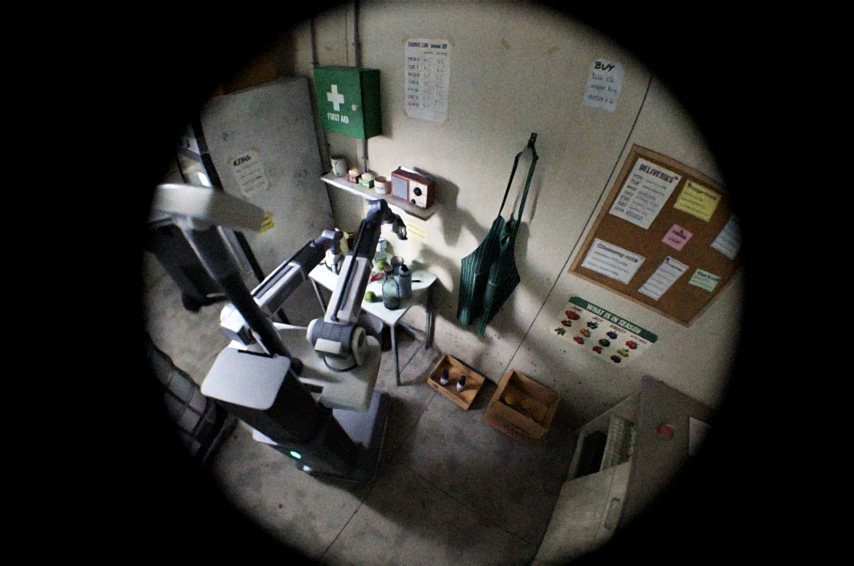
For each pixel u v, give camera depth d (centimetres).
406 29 87.2
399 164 129.0
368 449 147.8
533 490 159.6
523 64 78.0
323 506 143.3
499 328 165.1
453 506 151.0
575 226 102.9
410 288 145.1
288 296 101.1
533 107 84.9
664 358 114.7
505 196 106.3
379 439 157.3
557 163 92.3
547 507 152.6
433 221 140.2
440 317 192.3
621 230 93.0
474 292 145.4
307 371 91.6
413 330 216.7
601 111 75.3
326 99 111.4
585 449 163.5
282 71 127.6
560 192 98.1
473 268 135.5
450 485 159.2
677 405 112.9
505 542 138.2
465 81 90.4
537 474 166.5
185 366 189.8
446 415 190.2
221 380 64.4
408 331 232.0
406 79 100.3
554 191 99.1
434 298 181.9
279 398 65.8
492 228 118.8
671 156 71.6
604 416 157.2
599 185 89.2
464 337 191.7
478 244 133.8
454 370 214.3
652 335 111.6
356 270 93.7
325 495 147.7
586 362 143.5
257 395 63.3
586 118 78.8
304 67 119.5
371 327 224.1
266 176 126.9
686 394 118.5
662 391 118.0
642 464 94.5
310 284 189.5
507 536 140.6
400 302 148.3
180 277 195.4
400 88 104.1
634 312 110.4
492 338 175.1
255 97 103.0
